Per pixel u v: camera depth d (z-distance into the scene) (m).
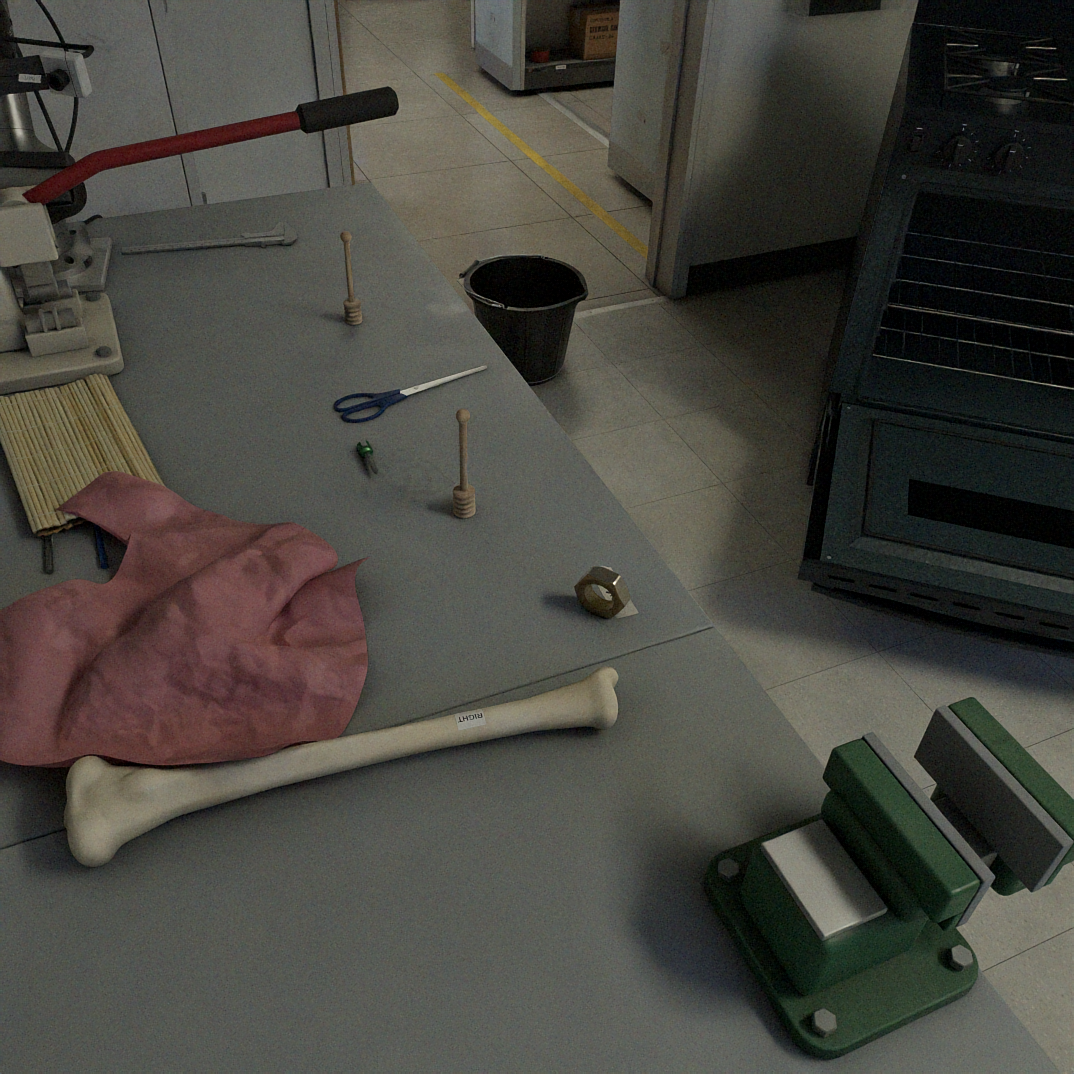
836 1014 0.548
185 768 0.624
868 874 0.544
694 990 0.571
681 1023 0.557
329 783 0.672
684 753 0.698
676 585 0.828
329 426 0.994
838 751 0.557
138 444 0.945
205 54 2.225
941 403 2.257
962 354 2.427
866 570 1.824
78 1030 0.547
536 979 0.574
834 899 0.530
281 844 0.636
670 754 0.697
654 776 0.683
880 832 0.534
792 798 0.671
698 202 2.998
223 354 1.094
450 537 0.869
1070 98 1.921
